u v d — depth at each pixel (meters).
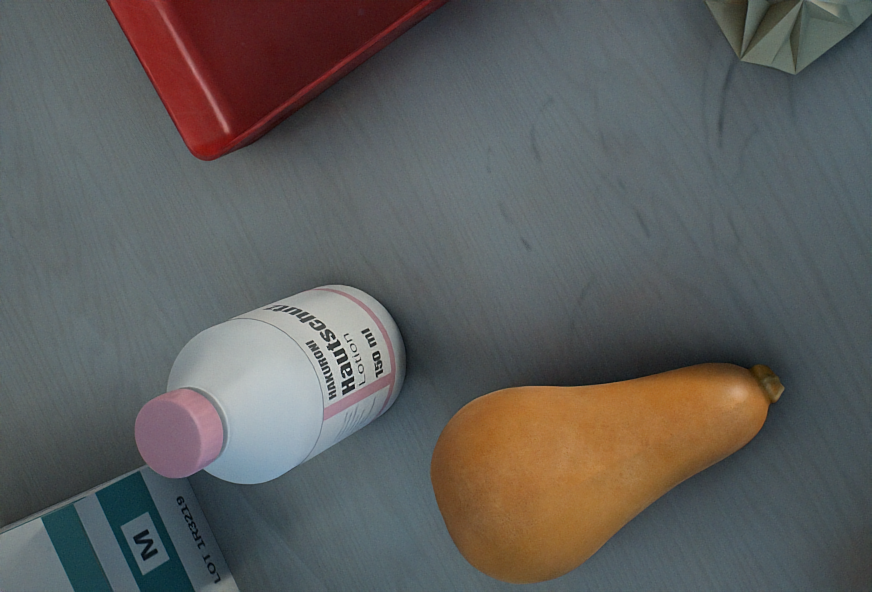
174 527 0.559
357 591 0.554
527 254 0.501
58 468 0.608
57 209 0.585
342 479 0.548
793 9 0.412
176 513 0.564
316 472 0.553
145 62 0.520
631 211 0.483
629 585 0.505
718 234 0.471
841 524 0.469
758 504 0.480
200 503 0.579
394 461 0.537
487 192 0.504
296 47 0.524
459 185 0.508
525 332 0.506
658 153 0.476
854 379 0.460
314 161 0.531
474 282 0.511
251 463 0.452
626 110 0.478
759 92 0.458
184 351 0.464
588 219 0.490
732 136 0.464
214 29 0.537
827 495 0.470
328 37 0.518
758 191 0.463
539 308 0.503
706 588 0.493
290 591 0.567
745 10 0.430
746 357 0.474
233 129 0.538
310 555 0.560
